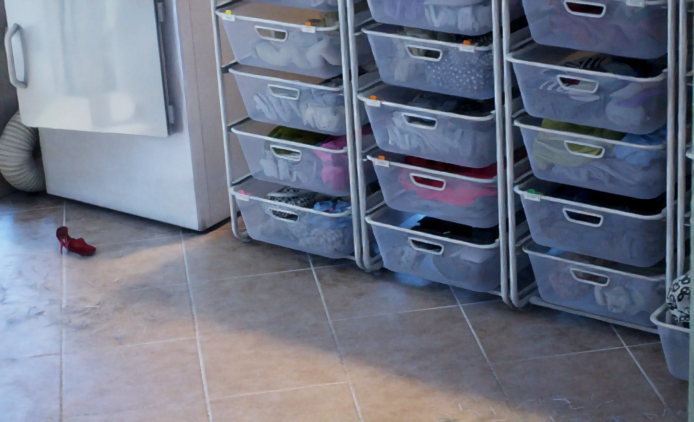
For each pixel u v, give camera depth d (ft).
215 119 15.081
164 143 15.077
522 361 12.657
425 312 13.526
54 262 14.898
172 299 14.041
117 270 14.655
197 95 14.829
